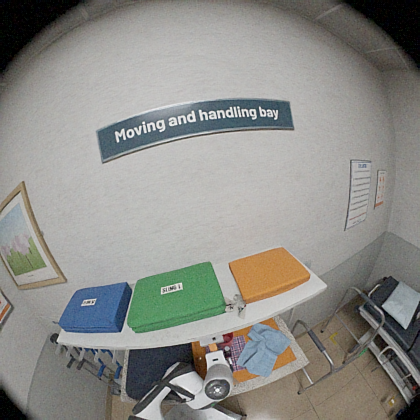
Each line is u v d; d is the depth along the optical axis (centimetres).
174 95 35.5
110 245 50.0
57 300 53.6
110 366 91.2
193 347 70.2
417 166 43.3
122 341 33.1
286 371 47.9
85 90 26.0
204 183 48.9
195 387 29.6
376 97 40.4
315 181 56.9
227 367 38.3
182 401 27.4
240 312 37.7
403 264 75.5
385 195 76.3
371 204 73.8
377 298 75.4
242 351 63.4
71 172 36.7
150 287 46.4
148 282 48.9
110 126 34.3
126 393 40.6
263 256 54.8
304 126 46.3
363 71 31.2
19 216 32.9
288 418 52.6
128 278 56.9
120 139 37.0
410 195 60.3
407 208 66.8
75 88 24.0
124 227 48.8
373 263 114.4
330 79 36.9
